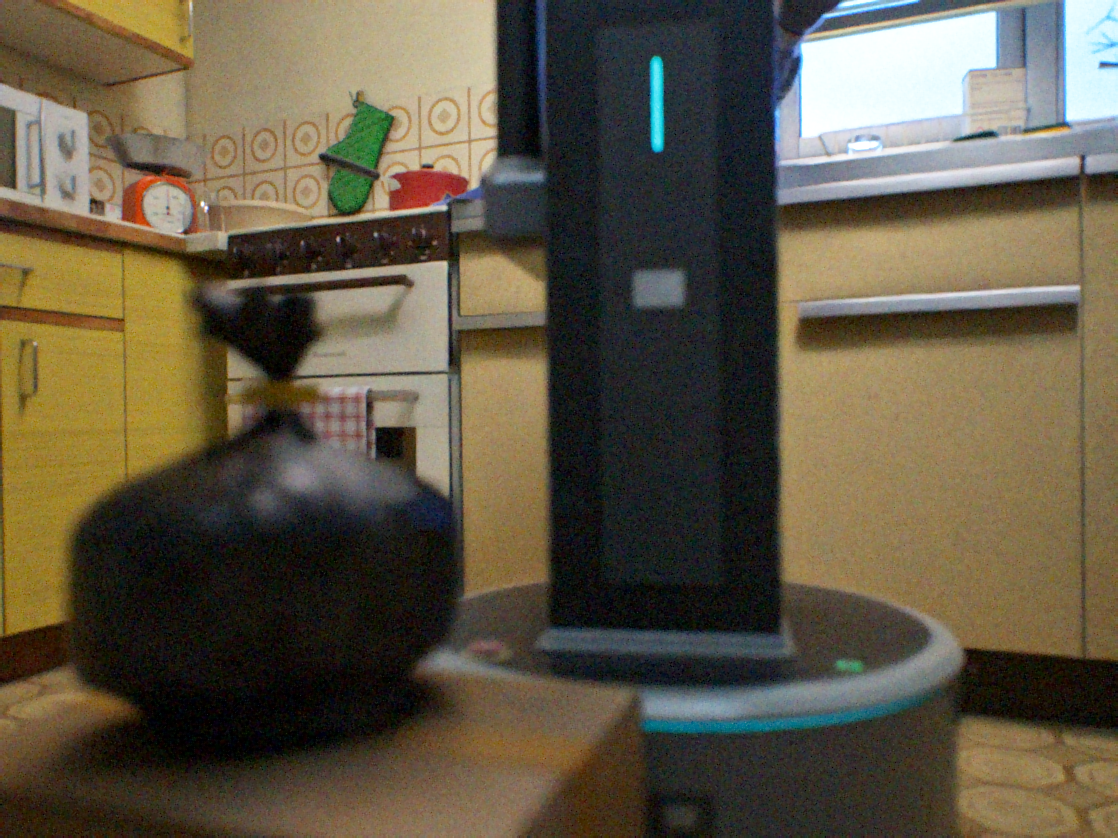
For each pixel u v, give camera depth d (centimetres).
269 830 42.3
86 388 180.6
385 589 52.5
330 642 50.9
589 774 51.4
